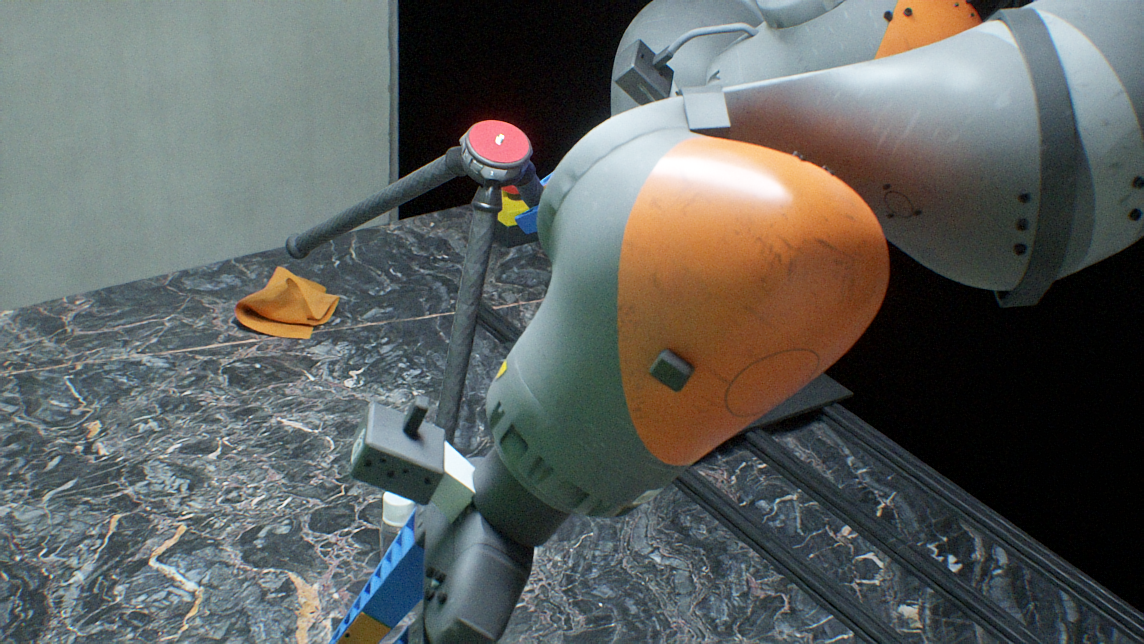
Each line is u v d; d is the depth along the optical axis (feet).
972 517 6.004
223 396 6.536
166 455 6.178
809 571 5.657
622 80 4.609
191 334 6.928
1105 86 2.836
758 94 2.960
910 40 4.297
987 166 2.819
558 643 5.375
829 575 5.736
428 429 2.993
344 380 6.673
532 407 2.804
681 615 5.521
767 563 5.778
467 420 6.464
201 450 6.215
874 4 4.293
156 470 6.094
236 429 6.343
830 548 5.866
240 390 6.578
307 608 5.470
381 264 7.521
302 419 6.421
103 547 5.698
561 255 2.815
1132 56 2.875
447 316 7.146
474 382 6.702
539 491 2.886
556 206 2.862
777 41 4.435
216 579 5.577
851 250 2.644
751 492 6.135
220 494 5.985
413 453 2.904
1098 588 5.629
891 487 6.200
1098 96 2.828
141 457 6.160
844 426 6.453
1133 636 5.493
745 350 2.648
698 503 6.042
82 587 5.513
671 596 5.603
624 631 5.440
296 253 5.318
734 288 2.607
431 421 6.447
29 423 6.319
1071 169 2.798
